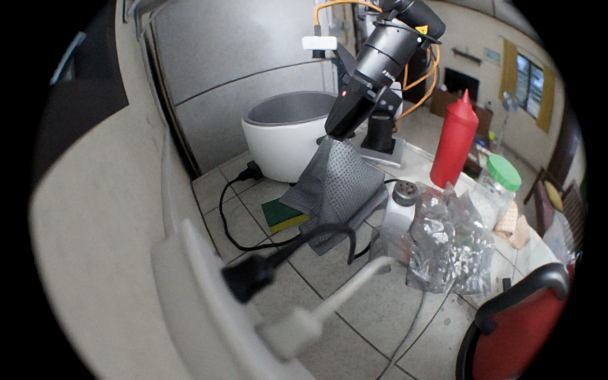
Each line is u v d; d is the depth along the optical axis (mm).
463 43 1594
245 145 615
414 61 2618
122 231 61
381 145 461
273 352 64
